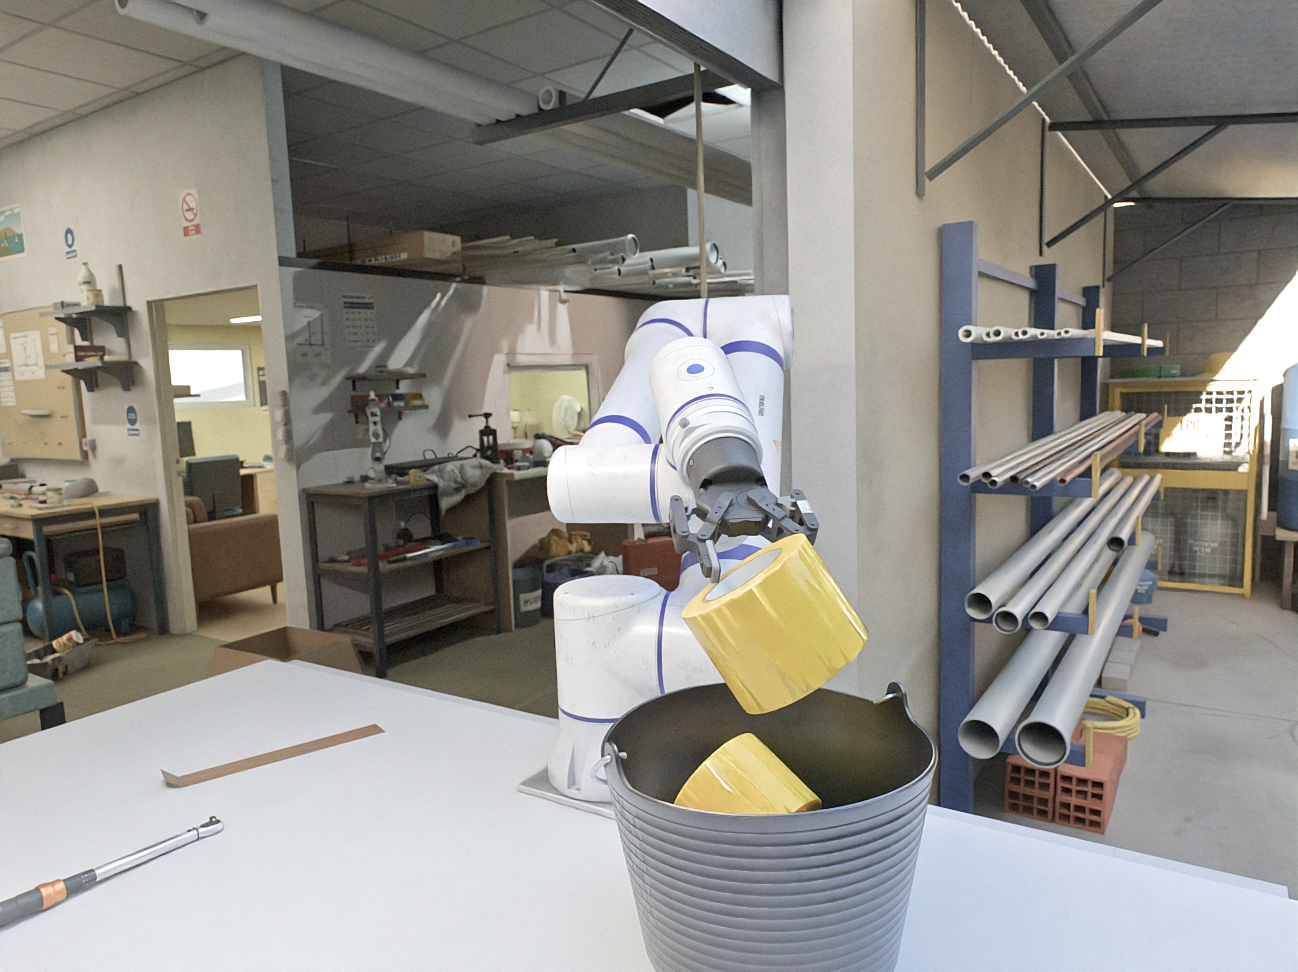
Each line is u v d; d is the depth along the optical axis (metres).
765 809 0.899
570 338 6.086
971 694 2.498
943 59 2.371
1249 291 5.305
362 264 4.620
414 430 4.956
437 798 1.280
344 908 1.018
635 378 1.323
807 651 0.719
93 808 1.288
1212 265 5.391
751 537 1.289
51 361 5.485
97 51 4.080
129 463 5.208
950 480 2.435
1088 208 4.696
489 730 1.523
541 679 4.130
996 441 3.068
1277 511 5.000
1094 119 3.432
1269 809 2.709
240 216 4.334
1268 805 2.733
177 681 4.293
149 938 0.975
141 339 4.969
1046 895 0.993
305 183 6.845
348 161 6.227
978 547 2.903
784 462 2.071
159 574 5.111
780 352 1.527
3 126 5.145
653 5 1.504
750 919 0.768
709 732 1.046
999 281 3.018
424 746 1.466
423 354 4.991
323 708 1.657
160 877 1.097
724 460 0.887
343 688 1.763
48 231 5.403
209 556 5.338
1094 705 3.455
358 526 4.661
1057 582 2.483
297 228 8.107
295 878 1.084
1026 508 3.564
